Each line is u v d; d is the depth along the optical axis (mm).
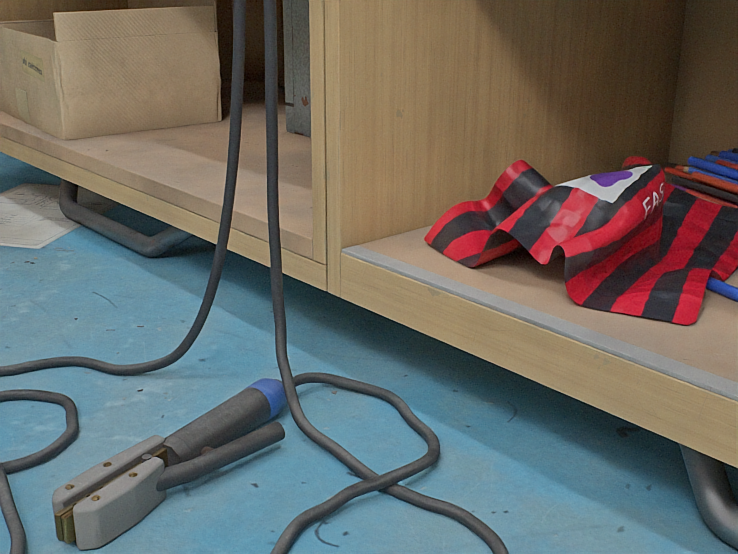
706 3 1038
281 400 788
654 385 596
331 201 805
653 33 1030
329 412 808
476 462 732
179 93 1299
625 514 667
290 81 1252
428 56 819
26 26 1446
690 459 655
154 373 879
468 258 781
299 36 1216
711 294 711
